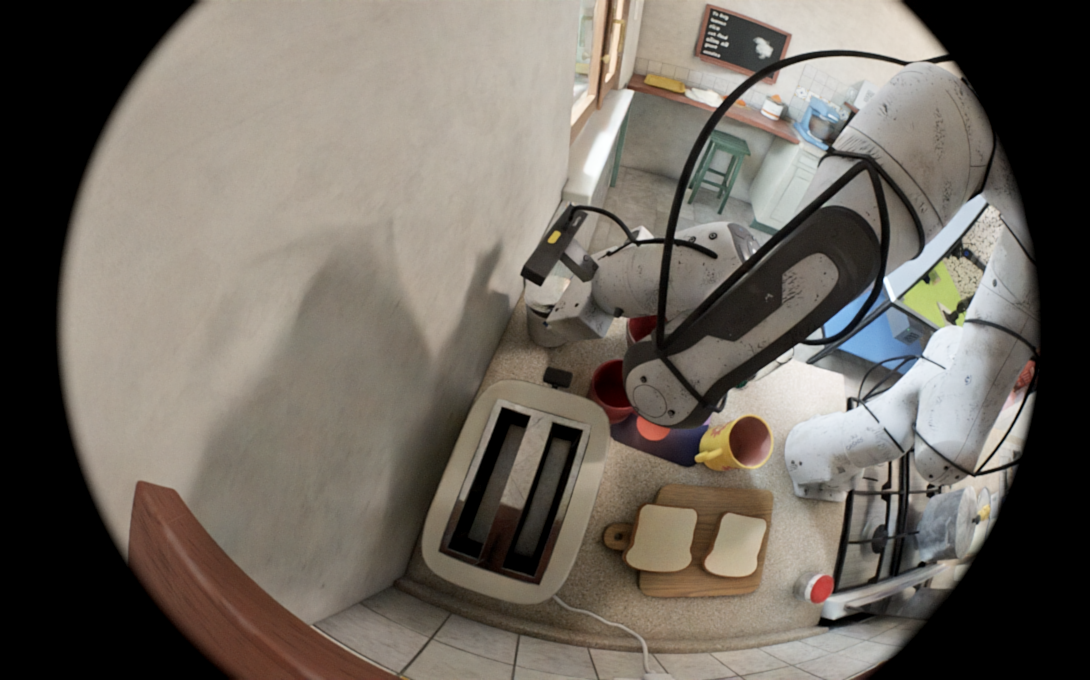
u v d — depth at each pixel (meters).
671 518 0.394
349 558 0.221
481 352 0.508
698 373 0.224
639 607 0.338
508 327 0.600
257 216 0.102
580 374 0.553
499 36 0.222
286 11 0.053
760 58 1.292
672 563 0.355
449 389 0.413
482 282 0.426
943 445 0.136
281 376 0.141
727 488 0.426
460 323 0.392
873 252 0.118
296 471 0.157
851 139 0.123
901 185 0.099
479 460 0.297
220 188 0.076
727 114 1.480
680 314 0.318
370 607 0.230
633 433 0.496
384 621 0.213
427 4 0.124
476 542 0.310
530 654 0.236
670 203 2.262
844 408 0.505
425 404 0.349
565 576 0.237
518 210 0.477
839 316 1.465
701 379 0.223
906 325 1.270
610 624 0.320
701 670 0.199
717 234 0.251
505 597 0.222
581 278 0.409
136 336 0.051
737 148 1.721
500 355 0.568
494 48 0.226
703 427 0.499
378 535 0.279
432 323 0.319
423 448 0.369
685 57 1.527
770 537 0.383
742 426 0.448
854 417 0.335
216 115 0.058
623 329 0.603
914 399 0.238
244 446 0.114
